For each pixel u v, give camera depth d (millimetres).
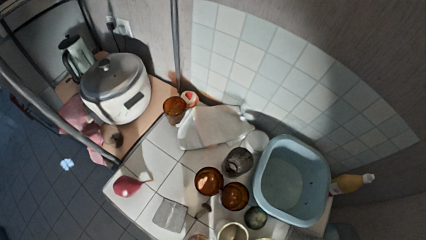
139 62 466
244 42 337
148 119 543
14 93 373
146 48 557
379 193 389
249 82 427
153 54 565
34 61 417
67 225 816
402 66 144
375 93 219
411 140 198
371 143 299
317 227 393
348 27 179
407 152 221
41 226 722
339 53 224
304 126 426
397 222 269
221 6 290
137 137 503
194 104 542
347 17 168
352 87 251
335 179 400
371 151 314
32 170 952
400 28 111
